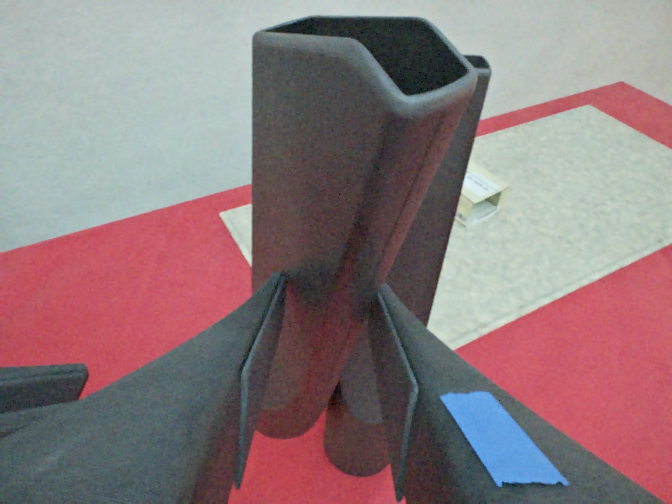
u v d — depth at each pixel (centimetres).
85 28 66.8
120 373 44.6
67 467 5.1
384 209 8.9
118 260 54.5
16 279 51.9
